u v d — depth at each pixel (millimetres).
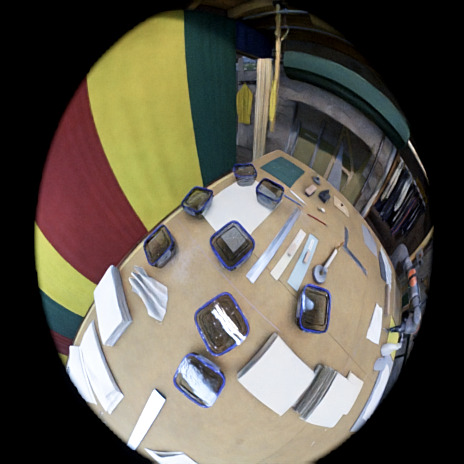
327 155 1477
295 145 1923
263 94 902
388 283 319
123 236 1158
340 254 504
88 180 445
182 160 1364
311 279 455
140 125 693
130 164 847
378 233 1145
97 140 352
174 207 1693
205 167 1729
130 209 1103
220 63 707
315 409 100
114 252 1102
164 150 1104
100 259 897
